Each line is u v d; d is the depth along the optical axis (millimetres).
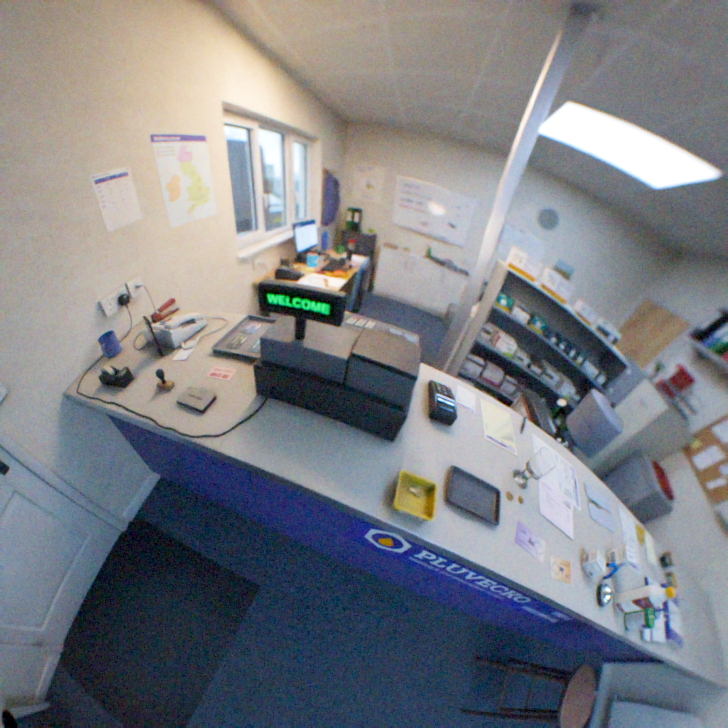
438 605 1297
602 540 456
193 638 1296
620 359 534
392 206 1847
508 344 1152
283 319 605
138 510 1640
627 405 827
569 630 671
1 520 737
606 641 510
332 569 1434
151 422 710
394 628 1268
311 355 551
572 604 401
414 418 678
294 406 705
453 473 592
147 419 717
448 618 1257
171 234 849
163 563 1483
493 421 674
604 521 479
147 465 1573
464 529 533
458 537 526
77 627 1302
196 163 585
